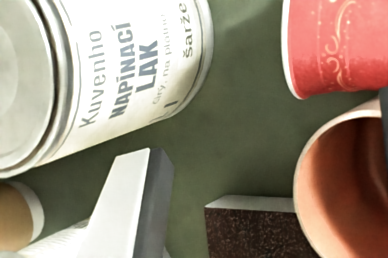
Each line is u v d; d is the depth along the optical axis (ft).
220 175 1.672
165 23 1.483
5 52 1.326
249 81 1.593
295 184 1.286
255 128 1.608
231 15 1.583
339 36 1.233
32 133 1.313
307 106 1.540
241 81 1.602
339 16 1.227
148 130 1.741
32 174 1.944
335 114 1.514
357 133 1.471
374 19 1.214
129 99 1.438
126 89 1.414
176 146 1.713
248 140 1.621
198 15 1.570
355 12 1.222
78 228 1.744
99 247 0.371
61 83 1.269
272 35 1.547
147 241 0.366
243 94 1.606
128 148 1.778
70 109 1.305
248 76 1.592
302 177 1.298
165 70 1.498
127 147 1.779
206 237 1.722
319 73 1.278
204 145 1.677
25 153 1.331
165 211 0.392
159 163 0.400
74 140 1.375
